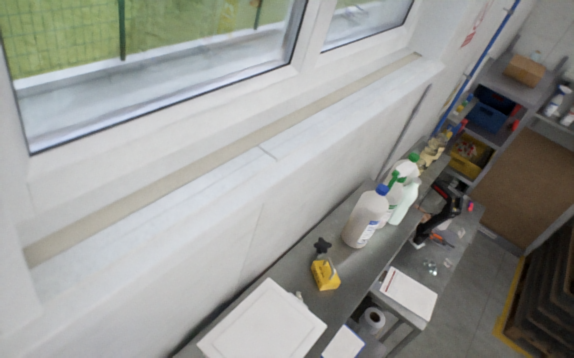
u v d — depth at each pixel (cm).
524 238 390.4
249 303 90.2
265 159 68.0
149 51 497.6
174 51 514.2
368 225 114.4
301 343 86.2
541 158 354.6
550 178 356.5
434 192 276.2
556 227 375.1
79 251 46.3
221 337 82.4
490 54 253.5
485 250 395.2
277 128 76.0
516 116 325.3
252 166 65.7
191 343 88.1
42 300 41.0
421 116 172.6
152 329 69.1
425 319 203.8
